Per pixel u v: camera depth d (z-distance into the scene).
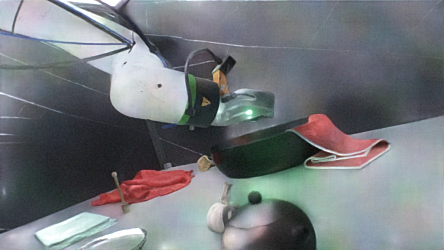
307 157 0.602
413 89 0.640
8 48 0.980
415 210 0.253
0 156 0.891
